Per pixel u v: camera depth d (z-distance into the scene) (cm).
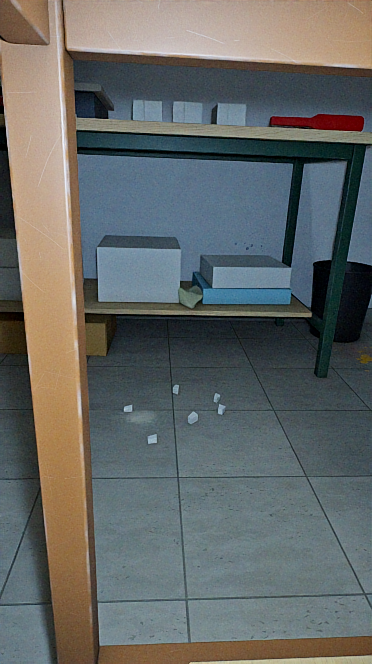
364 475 101.1
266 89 173.6
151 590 71.0
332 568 76.5
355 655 45.2
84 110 124.2
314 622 67.0
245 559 77.5
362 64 25.6
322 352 146.9
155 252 153.3
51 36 23.7
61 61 24.2
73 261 28.2
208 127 117.3
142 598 69.6
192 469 100.7
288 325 203.0
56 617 39.3
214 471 100.4
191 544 80.2
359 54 25.4
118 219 187.9
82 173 180.4
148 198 185.6
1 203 182.7
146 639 63.5
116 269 154.3
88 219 187.1
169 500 90.8
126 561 76.2
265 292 161.3
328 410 129.1
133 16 24.1
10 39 22.8
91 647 41.0
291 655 45.0
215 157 174.7
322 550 80.1
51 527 35.6
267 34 24.8
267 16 24.5
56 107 24.9
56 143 25.6
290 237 187.4
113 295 157.6
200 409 126.8
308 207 191.0
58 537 36.0
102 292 156.9
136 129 116.4
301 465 103.7
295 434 116.3
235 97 173.9
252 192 187.3
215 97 173.5
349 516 88.5
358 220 194.4
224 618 67.0
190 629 65.2
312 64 25.5
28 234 27.3
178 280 157.5
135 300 158.9
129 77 169.2
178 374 148.5
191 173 183.1
